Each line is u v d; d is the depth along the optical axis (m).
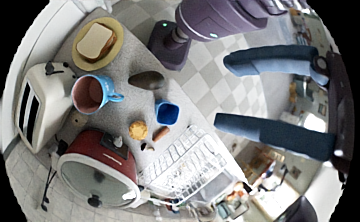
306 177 1.380
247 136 0.099
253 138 0.093
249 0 0.109
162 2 0.752
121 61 0.286
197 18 0.285
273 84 1.952
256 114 2.075
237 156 2.446
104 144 0.276
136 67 0.312
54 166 0.157
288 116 2.443
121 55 0.278
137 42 0.276
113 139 0.328
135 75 0.296
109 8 0.228
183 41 0.680
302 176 1.522
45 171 0.189
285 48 0.055
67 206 0.193
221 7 0.177
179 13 0.327
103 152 0.257
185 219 0.731
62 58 0.184
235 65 0.120
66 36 0.150
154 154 0.472
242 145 2.325
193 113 0.453
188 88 1.351
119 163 0.279
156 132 0.432
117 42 0.242
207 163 0.572
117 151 0.302
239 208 1.095
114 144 0.311
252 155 2.819
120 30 0.225
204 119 0.484
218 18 0.232
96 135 0.292
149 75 0.281
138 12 0.748
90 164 0.198
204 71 1.320
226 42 1.221
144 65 0.318
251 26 0.198
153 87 0.297
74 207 0.221
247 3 0.124
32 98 0.079
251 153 2.726
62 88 0.158
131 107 0.361
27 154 0.116
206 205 0.975
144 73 0.287
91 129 0.305
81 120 0.261
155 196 0.609
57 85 0.138
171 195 0.652
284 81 2.139
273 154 2.716
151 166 0.494
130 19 0.765
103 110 0.328
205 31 0.344
